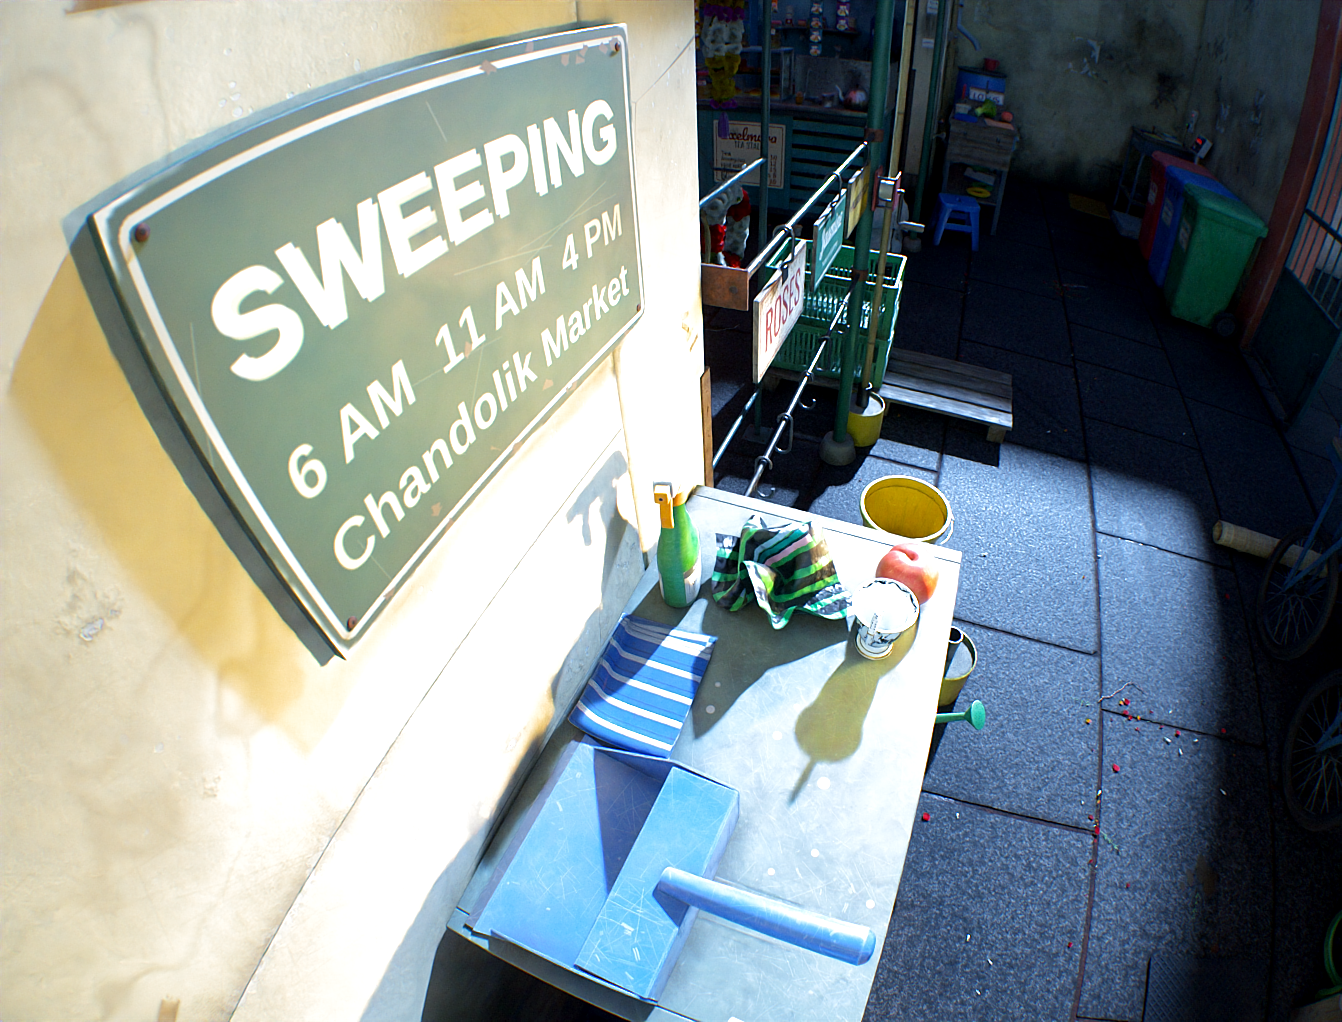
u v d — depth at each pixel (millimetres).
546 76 383
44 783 157
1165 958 1110
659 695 727
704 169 4012
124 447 198
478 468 452
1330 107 2032
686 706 718
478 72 323
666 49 541
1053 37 4400
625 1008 488
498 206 389
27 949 118
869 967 516
